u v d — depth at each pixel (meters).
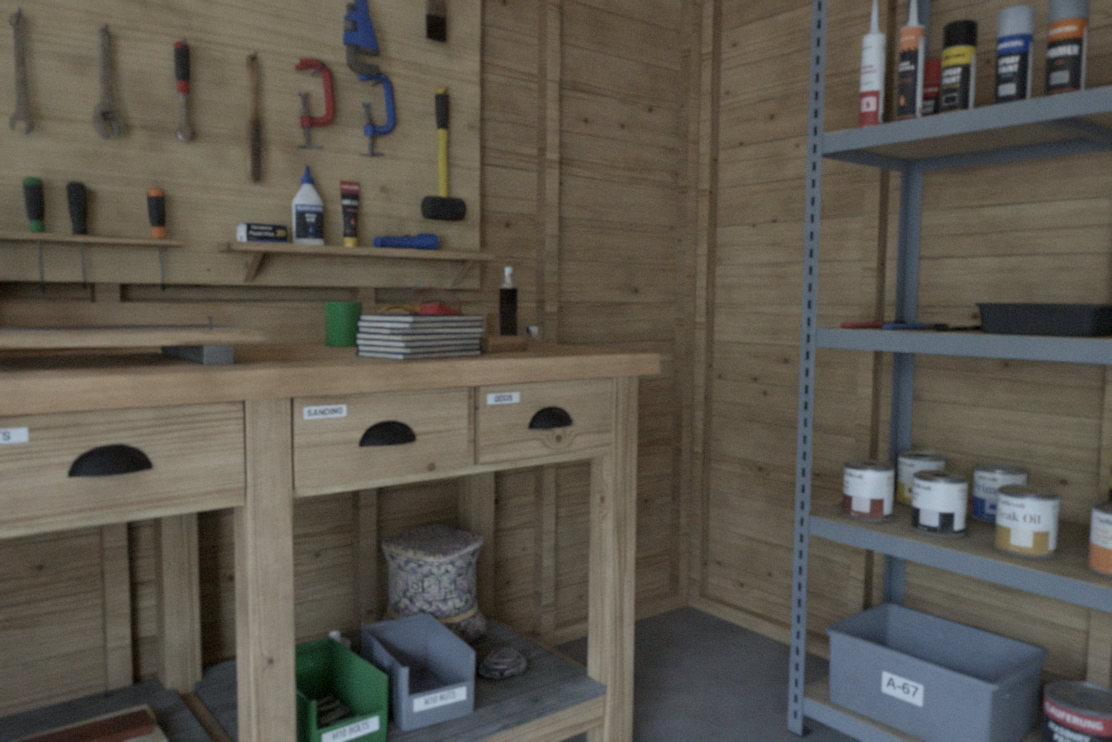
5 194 1.583
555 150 2.371
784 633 2.532
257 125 1.819
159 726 1.593
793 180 2.493
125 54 1.688
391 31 2.029
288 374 1.275
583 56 2.465
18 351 1.583
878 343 1.788
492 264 2.324
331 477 1.364
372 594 2.123
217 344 1.317
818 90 1.874
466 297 2.281
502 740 1.634
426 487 2.247
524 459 1.598
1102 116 1.630
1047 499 1.621
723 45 2.677
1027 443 2.009
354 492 2.105
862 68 1.879
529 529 2.466
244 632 1.324
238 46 1.818
